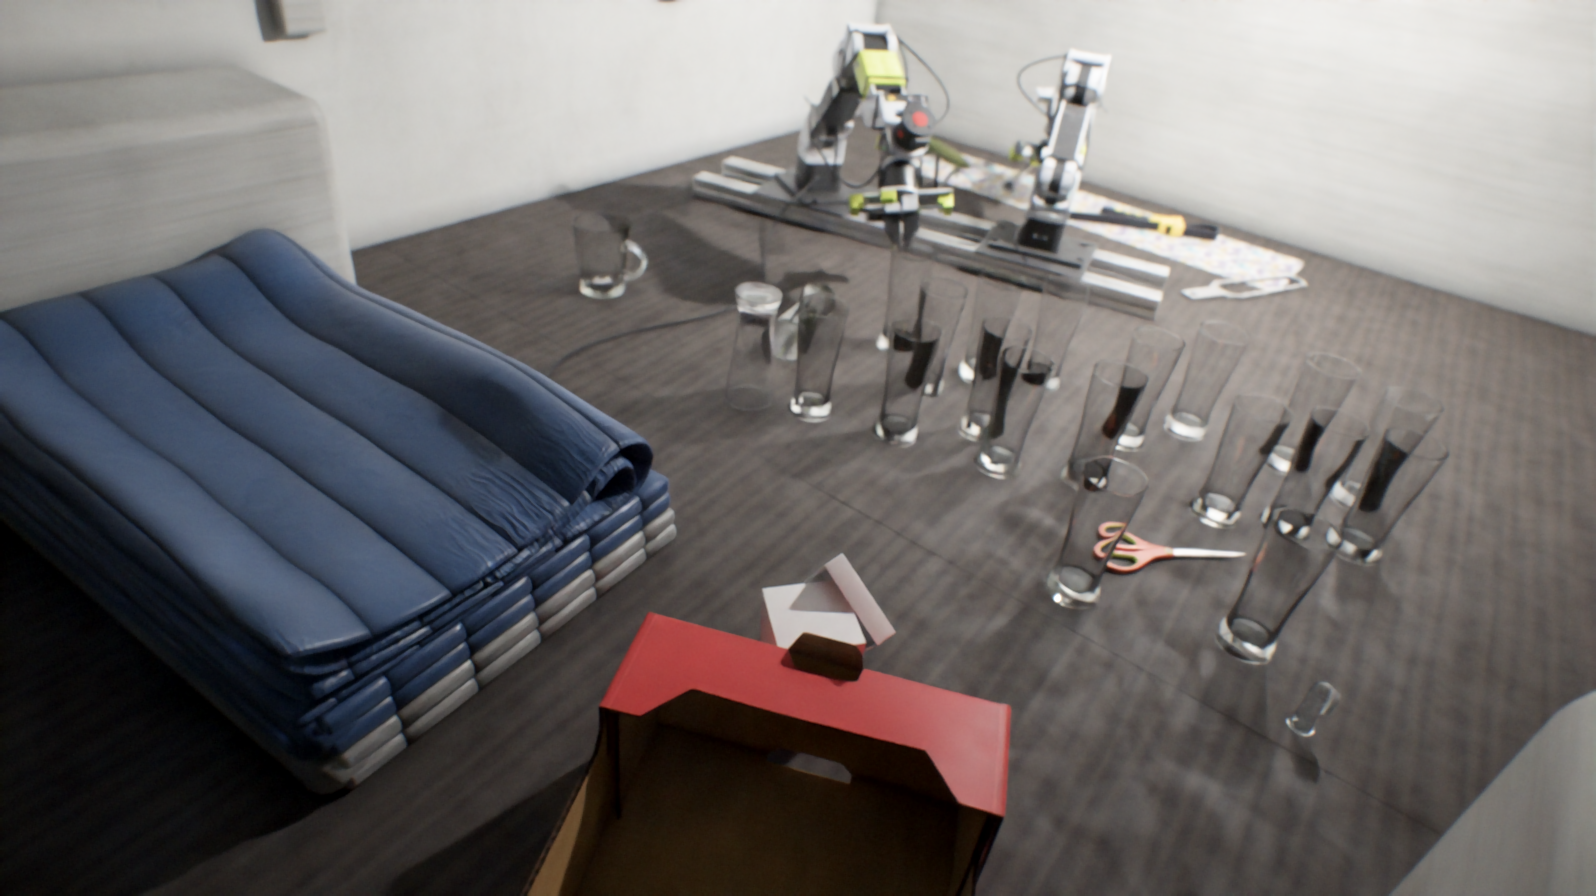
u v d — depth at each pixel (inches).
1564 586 44.96
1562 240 70.53
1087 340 62.09
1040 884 29.43
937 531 43.73
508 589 33.08
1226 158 82.77
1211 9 78.87
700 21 79.03
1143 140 86.62
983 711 27.65
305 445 36.14
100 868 26.96
